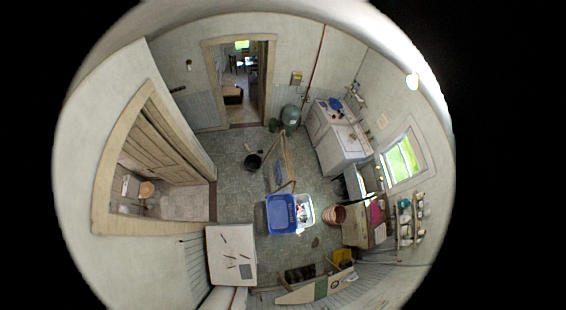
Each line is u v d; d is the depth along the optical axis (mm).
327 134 2087
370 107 1423
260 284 1679
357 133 1805
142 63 415
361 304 398
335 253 1701
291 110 2199
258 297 1328
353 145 1717
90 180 205
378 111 1260
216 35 993
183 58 1212
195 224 1303
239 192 2401
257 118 3141
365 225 1310
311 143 2823
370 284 662
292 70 1649
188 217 2199
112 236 273
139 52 325
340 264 1491
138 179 2184
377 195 1508
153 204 2274
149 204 2165
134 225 458
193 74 1544
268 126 3026
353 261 1524
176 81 1568
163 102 822
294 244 1987
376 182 1515
